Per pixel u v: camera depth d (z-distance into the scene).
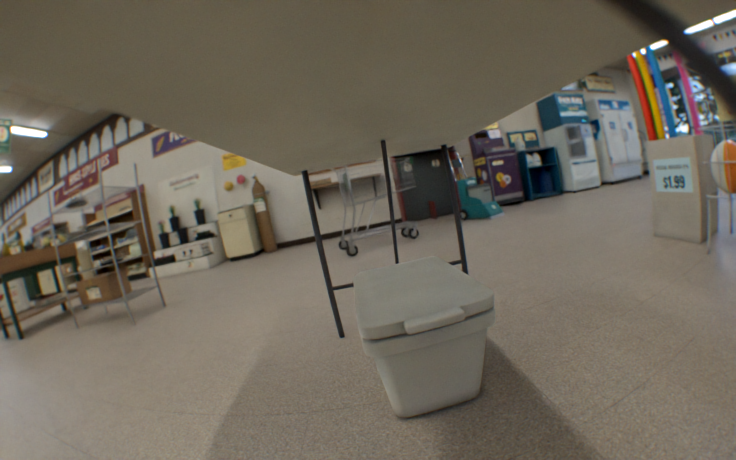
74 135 4.175
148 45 0.144
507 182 4.329
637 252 1.144
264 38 0.197
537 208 3.505
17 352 0.955
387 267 0.913
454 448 0.481
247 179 4.708
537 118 4.792
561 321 0.844
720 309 0.417
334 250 3.516
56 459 0.286
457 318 0.523
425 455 0.481
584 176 4.276
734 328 0.308
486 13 0.203
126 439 0.508
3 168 2.921
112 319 1.857
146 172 4.585
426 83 0.387
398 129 0.682
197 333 1.411
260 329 1.378
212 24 0.155
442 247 2.476
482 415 0.558
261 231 4.543
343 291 1.801
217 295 2.255
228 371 0.968
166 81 0.205
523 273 1.402
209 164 4.645
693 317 0.487
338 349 1.057
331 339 1.154
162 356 1.123
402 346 0.548
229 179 4.693
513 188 4.344
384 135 0.726
